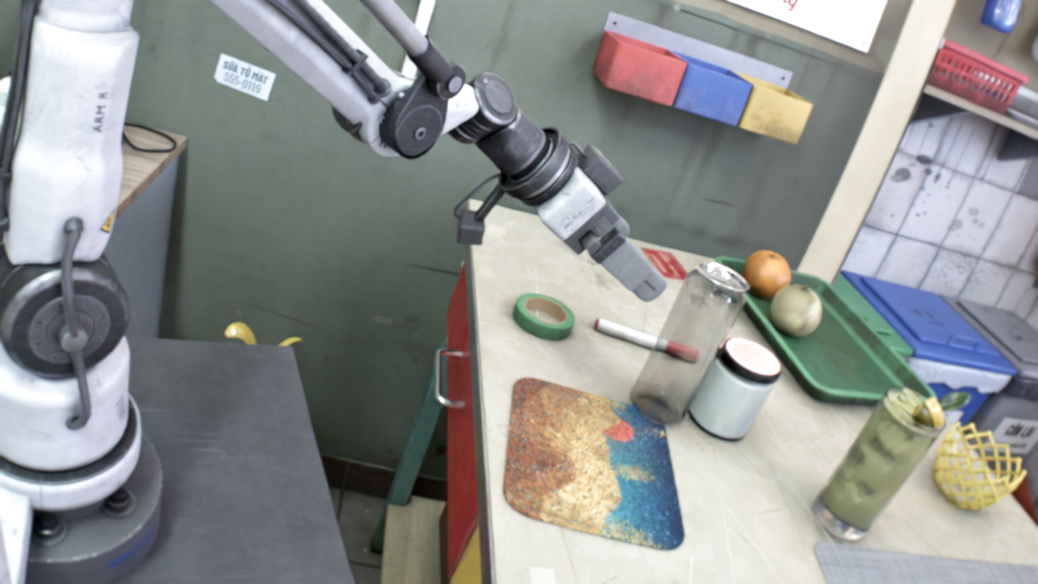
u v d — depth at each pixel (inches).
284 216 49.36
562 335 31.63
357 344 53.03
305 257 50.46
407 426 55.85
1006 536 23.82
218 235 49.93
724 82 41.49
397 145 18.52
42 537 15.09
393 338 52.81
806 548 21.84
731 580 19.92
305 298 51.65
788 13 43.97
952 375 59.53
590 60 45.48
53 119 12.82
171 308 52.16
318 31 16.19
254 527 19.76
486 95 21.56
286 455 23.02
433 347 53.07
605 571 19.47
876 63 45.36
